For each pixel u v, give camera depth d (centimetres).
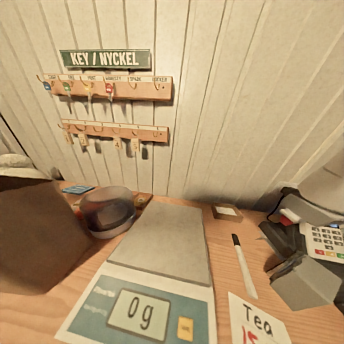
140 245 19.2
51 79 28.9
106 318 12.1
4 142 42.9
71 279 16.7
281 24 19.8
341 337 13.7
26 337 11.7
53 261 15.5
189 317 12.5
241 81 25.0
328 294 12.9
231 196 41.7
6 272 10.8
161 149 36.4
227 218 33.5
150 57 25.0
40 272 14.0
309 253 20.6
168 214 28.4
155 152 38.1
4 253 10.5
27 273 12.6
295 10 18.8
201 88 26.4
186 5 20.4
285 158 32.0
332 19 18.6
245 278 18.4
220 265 20.8
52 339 11.7
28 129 41.4
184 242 20.6
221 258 22.1
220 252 23.4
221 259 21.9
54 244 15.6
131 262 16.4
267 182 36.9
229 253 23.4
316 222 11.7
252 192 39.2
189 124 31.0
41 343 11.4
